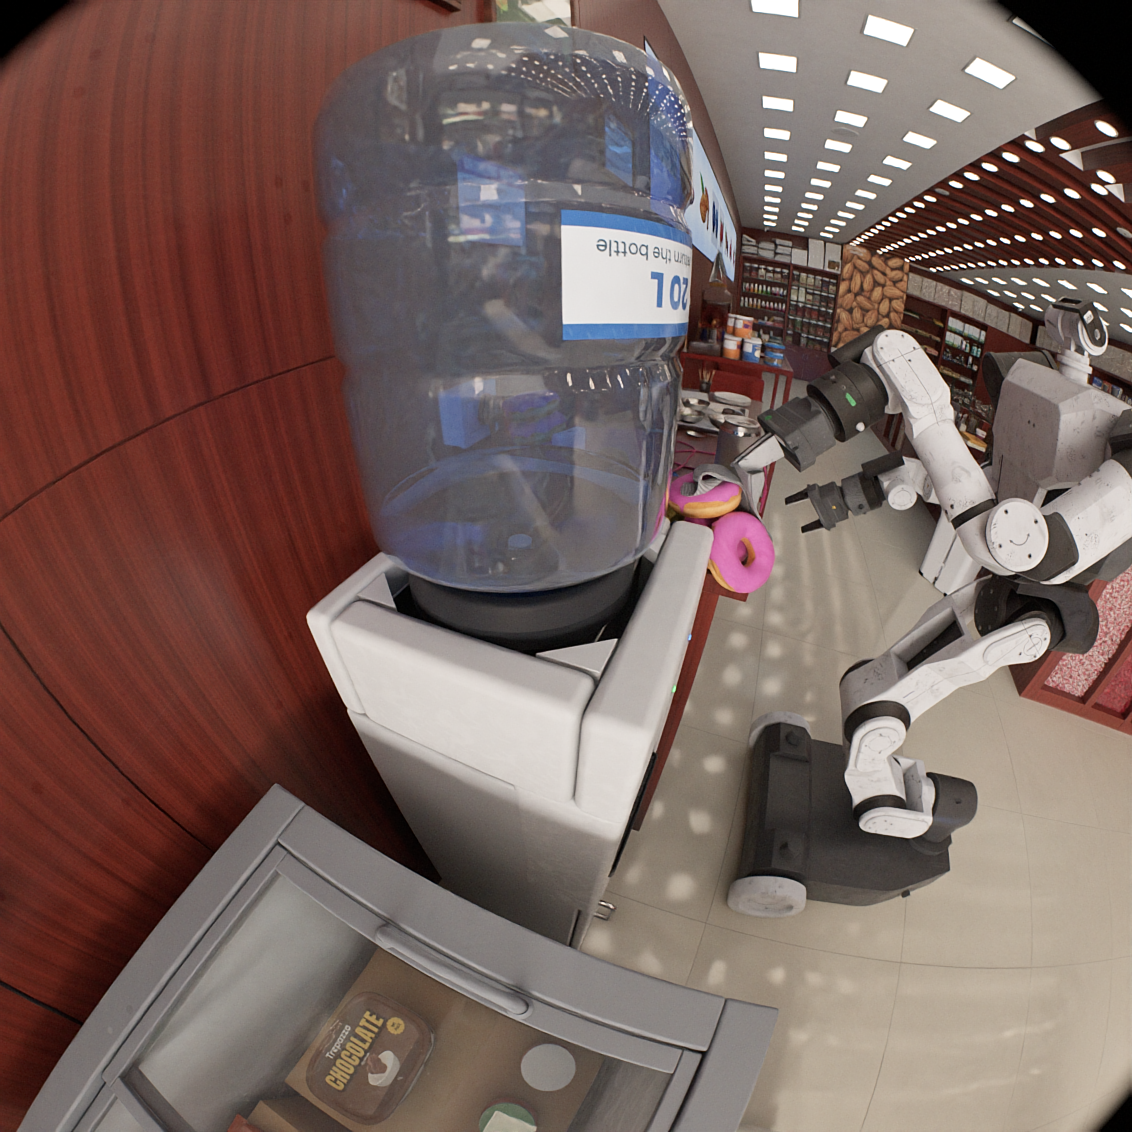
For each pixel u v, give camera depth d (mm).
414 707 400
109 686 286
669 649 351
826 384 442
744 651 1714
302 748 538
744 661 1672
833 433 466
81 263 154
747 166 2785
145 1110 121
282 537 439
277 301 332
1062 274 1536
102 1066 135
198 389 299
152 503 294
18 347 141
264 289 314
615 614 408
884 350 385
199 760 389
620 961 901
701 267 2432
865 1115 428
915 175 1605
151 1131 105
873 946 802
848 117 1228
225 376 318
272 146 232
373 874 341
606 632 414
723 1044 219
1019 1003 457
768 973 820
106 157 114
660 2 647
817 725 1409
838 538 2408
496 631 369
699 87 1440
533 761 364
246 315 310
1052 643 462
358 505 532
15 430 164
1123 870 531
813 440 464
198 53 99
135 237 182
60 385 186
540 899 650
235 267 277
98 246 159
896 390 390
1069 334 246
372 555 582
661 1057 221
